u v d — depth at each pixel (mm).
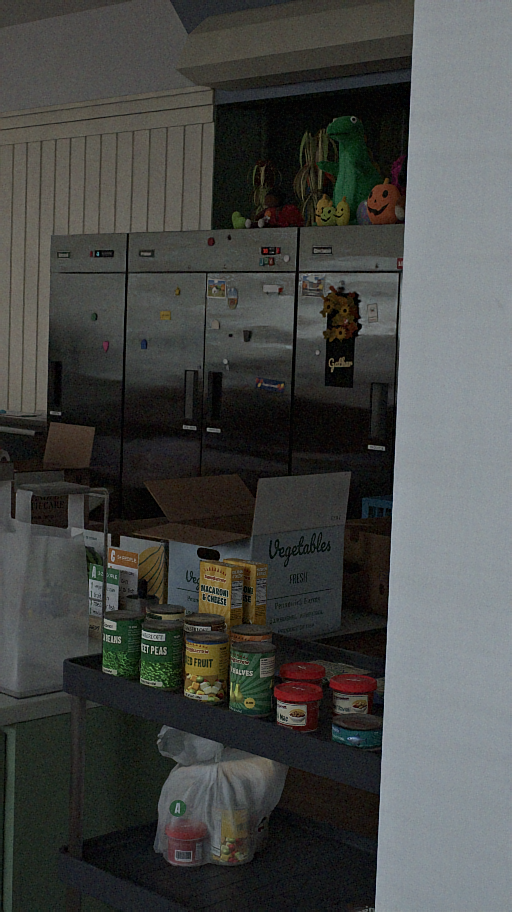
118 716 2847
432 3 566
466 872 569
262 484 3710
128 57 9908
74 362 9015
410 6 7790
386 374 7250
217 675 2445
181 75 9722
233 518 4101
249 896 2532
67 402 9079
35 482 2804
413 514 581
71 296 9014
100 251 8791
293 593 3856
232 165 9742
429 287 572
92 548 4130
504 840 555
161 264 8412
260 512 3724
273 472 7829
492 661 557
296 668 2460
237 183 9789
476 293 556
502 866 556
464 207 559
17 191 11186
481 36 550
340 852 2762
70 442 5822
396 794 593
